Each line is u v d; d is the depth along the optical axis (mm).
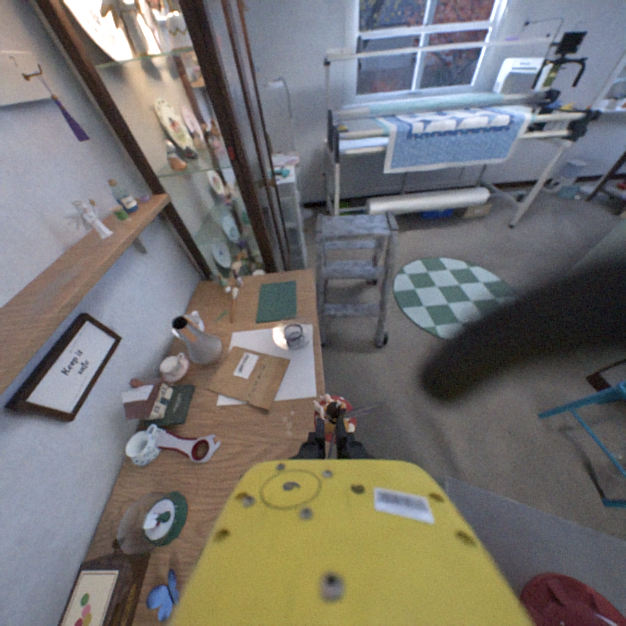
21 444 338
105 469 468
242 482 97
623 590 338
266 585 52
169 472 478
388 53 1522
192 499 443
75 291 340
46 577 344
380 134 1549
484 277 1800
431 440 1089
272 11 1652
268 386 578
